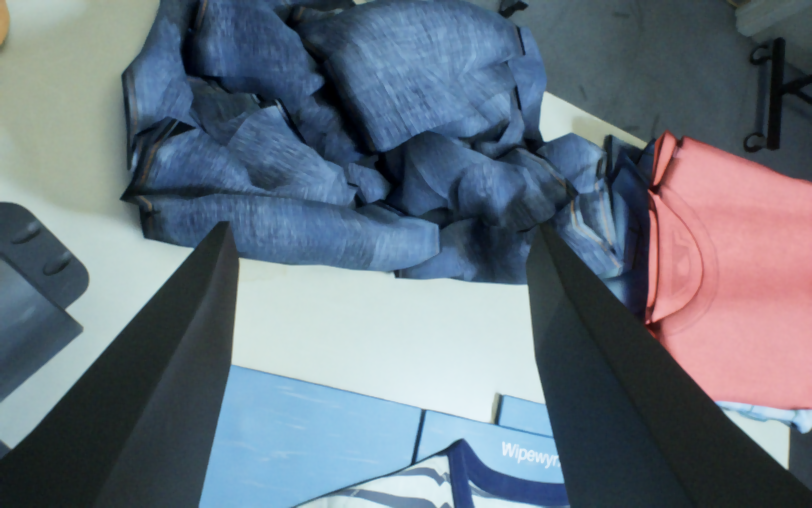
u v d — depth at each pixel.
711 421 0.063
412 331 0.508
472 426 0.508
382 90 0.420
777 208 0.606
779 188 0.609
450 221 0.497
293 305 0.466
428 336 0.514
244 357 0.444
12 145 0.399
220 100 0.415
